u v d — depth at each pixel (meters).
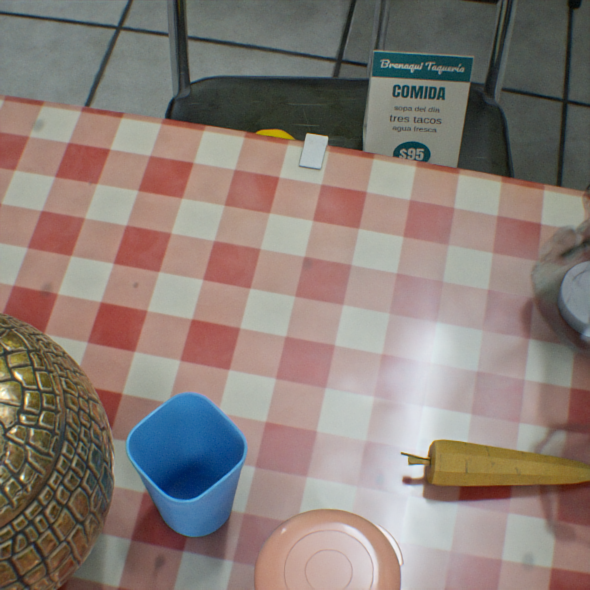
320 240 0.907
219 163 0.944
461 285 0.888
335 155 0.951
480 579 0.766
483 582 0.765
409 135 1.270
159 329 0.862
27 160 0.942
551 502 0.795
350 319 0.870
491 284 0.890
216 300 0.876
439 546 0.778
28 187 0.928
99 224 0.910
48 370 0.664
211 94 1.369
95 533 0.690
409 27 2.062
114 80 1.979
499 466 0.782
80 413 0.673
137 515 0.785
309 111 1.357
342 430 0.823
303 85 1.382
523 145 1.925
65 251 0.896
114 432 0.817
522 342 0.863
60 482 0.646
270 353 0.854
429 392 0.840
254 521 0.785
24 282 0.880
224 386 0.839
